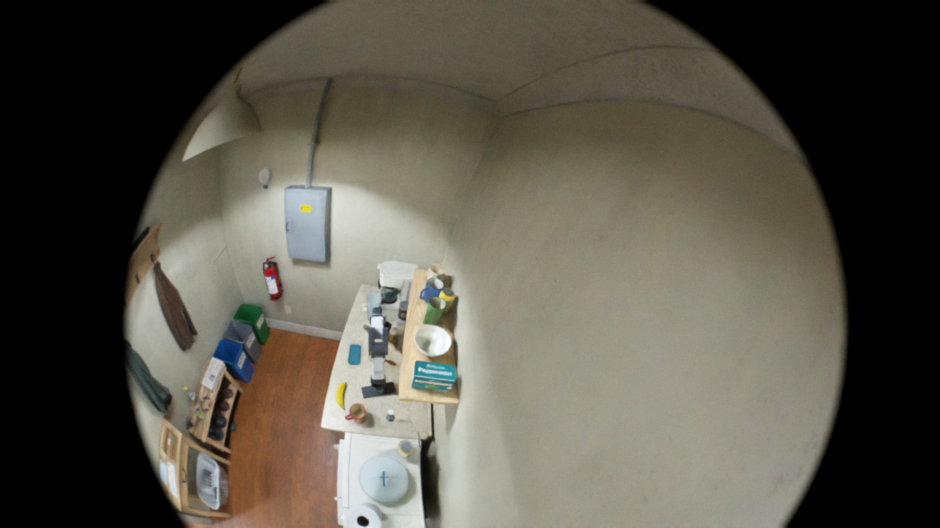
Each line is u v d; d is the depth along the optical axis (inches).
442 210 54.33
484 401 22.27
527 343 16.86
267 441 44.44
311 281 61.54
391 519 23.82
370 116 31.27
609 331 10.03
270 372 60.09
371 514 17.99
